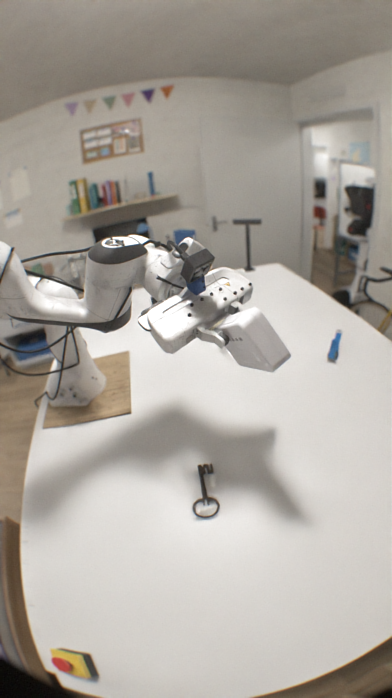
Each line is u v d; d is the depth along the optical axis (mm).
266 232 2624
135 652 129
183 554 352
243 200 2371
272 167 2290
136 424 651
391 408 611
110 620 191
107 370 840
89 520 396
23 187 1711
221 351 915
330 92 1515
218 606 250
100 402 709
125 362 875
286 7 596
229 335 376
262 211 2494
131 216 2263
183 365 862
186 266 369
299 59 1294
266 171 2293
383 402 636
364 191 1848
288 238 2750
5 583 325
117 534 378
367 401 651
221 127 1939
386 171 1415
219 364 856
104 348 970
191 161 2179
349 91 1349
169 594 270
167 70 1473
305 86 1766
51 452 545
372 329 953
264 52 1227
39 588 202
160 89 1705
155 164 2090
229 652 151
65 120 1558
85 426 637
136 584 281
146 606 239
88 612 193
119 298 432
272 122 2042
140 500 458
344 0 405
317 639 152
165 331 365
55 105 1430
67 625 142
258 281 1427
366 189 1844
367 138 3054
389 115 1149
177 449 582
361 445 533
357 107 1362
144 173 2100
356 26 630
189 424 650
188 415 677
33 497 413
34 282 562
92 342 1012
